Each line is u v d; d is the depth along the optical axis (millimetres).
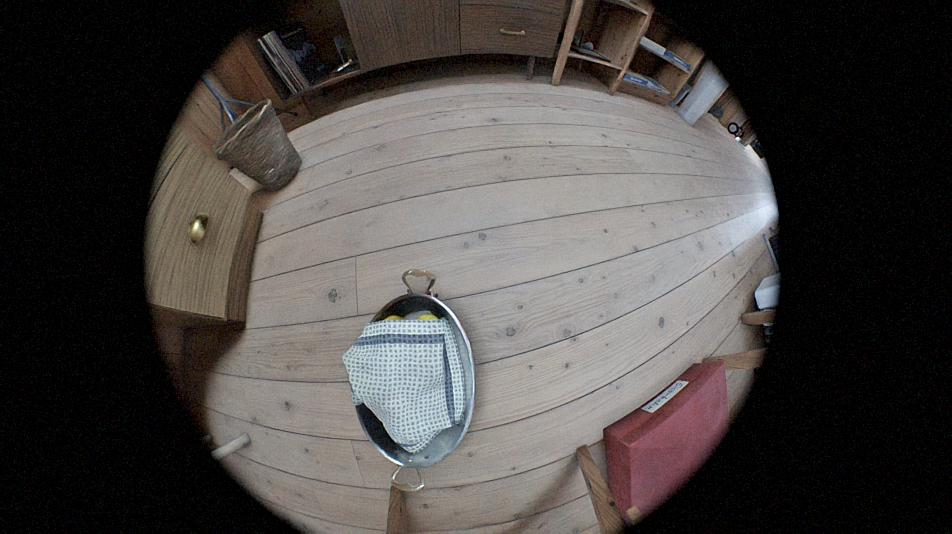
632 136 648
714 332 332
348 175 548
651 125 720
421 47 556
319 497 217
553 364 354
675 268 418
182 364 285
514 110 666
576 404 319
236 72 443
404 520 170
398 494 228
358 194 517
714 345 317
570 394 328
